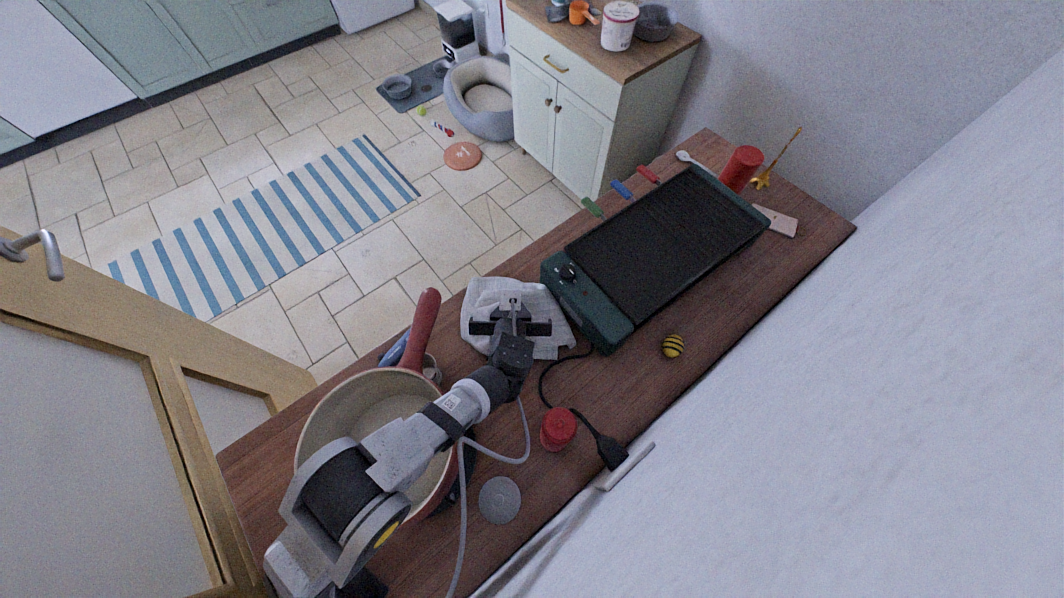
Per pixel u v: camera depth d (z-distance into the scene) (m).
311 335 1.707
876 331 0.216
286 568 0.303
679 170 0.955
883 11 0.987
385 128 2.333
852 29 1.055
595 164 1.653
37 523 0.466
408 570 0.580
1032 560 0.065
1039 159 0.258
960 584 0.070
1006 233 0.193
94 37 2.044
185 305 1.778
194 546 0.633
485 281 0.805
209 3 2.228
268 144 2.279
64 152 2.268
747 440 0.225
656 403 0.691
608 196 0.918
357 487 0.312
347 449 0.336
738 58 1.335
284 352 1.671
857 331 0.242
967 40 0.905
